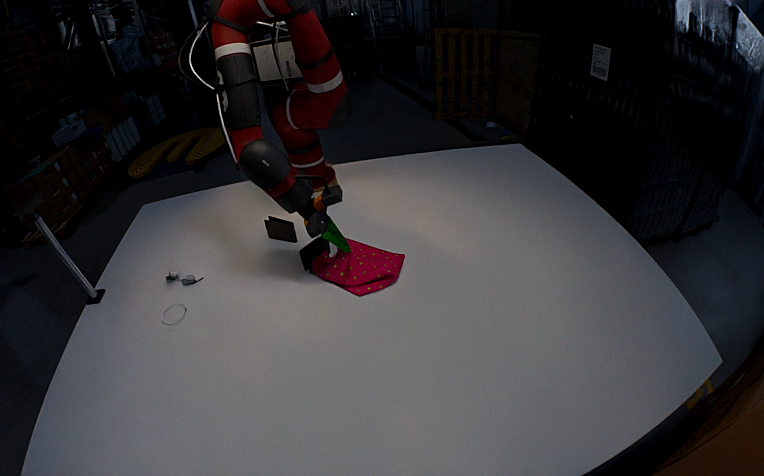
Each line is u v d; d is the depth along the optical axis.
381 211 1.018
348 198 1.110
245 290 0.849
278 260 0.920
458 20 4.116
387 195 1.085
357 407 0.555
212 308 0.817
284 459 0.499
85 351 0.760
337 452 0.495
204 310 0.816
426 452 0.462
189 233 1.121
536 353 0.545
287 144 1.095
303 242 0.963
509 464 0.403
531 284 0.679
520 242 0.795
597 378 0.455
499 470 0.401
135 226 1.251
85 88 4.715
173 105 6.152
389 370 0.601
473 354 0.584
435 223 0.925
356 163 1.315
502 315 0.636
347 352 0.653
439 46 3.047
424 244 0.863
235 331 0.746
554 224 0.821
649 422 0.333
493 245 0.808
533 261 0.732
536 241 0.784
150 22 7.272
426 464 0.446
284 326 0.735
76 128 3.530
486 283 0.715
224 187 1.357
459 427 0.481
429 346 0.623
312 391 0.597
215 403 0.605
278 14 0.586
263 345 0.703
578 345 0.525
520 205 0.920
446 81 4.678
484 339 0.604
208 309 0.816
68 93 4.423
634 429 0.342
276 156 0.623
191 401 0.614
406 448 0.476
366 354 0.640
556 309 0.607
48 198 2.841
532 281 0.685
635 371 0.425
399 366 0.604
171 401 0.619
